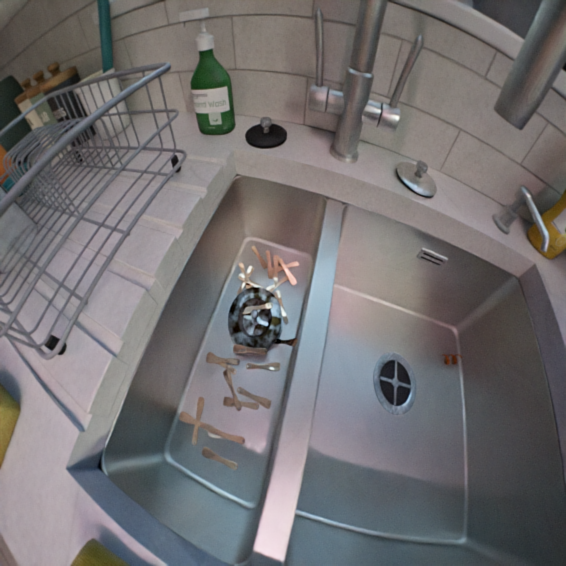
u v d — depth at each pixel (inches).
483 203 11.67
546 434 6.68
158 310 8.67
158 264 8.14
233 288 15.55
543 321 8.33
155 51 12.19
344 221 13.65
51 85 10.13
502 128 8.90
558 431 6.06
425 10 7.04
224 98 11.51
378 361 15.61
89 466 5.36
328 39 9.85
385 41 8.92
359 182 11.40
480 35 6.55
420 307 16.98
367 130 13.01
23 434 4.48
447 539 9.61
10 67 13.01
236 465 10.31
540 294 8.78
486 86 8.01
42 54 12.19
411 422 13.50
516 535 6.35
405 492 11.36
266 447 10.90
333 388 14.74
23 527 3.22
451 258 12.37
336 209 12.38
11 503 3.40
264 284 15.79
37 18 9.50
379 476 11.95
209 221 11.69
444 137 11.13
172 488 7.77
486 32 6.30
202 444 10.75
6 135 11.95
